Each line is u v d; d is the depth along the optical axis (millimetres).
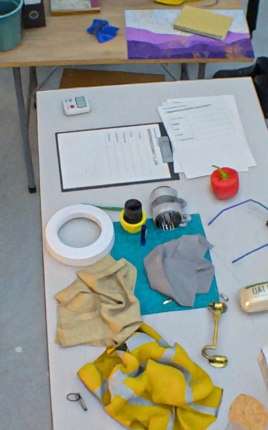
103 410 1627
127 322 1714
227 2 2536
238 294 1783
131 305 1760
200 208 1975
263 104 3154
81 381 1669
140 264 1860
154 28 2438
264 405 1634
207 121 2167
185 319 1770
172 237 1911
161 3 2526
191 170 2049
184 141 2116
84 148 2097
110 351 1681
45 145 2110
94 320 1756
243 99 2232
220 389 1657
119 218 1953
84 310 1771
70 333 1726
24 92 3299
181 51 2365
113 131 2139
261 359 1665
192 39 2404
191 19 2451
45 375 2464
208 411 1619
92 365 1668
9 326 2577
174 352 1663
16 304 2632
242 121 2174
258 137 2135
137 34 2417
